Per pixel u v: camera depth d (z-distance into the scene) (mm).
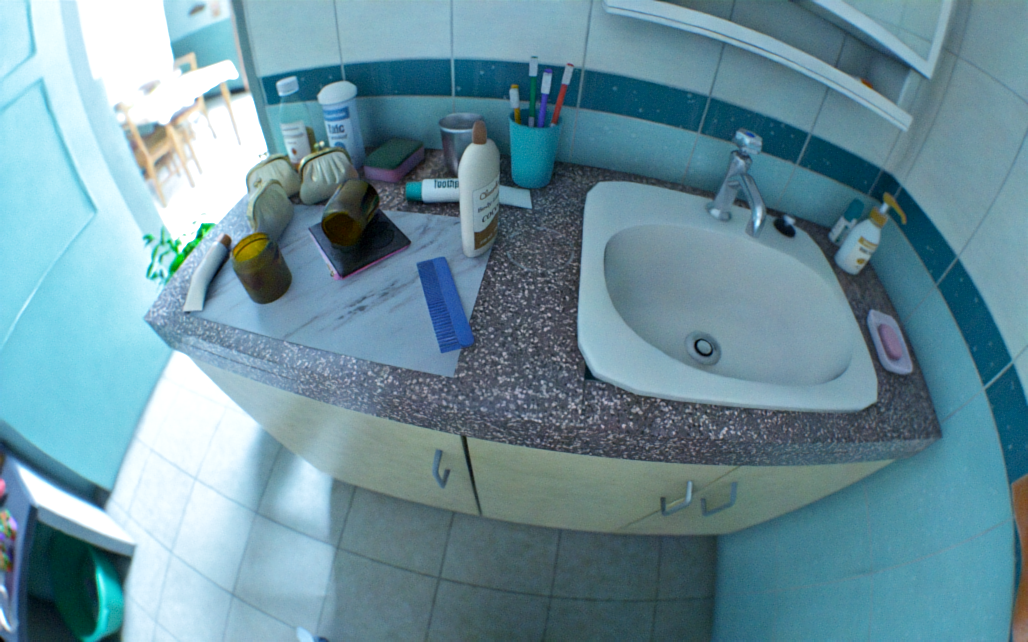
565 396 340
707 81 454
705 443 321
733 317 570
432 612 766
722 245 514
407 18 447
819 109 423
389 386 336
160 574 631
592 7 408
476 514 884
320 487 959
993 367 207
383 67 515
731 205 505
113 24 1128
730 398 329
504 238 475
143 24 1457
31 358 445
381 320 382
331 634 678
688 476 437
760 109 461
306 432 577
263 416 580
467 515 955
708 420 326
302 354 350
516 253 458
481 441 420
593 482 493
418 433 439
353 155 559
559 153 605
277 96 558
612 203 520
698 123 511
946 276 322
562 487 534
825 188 524
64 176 512
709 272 553
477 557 879
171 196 1992
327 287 408
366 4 427
